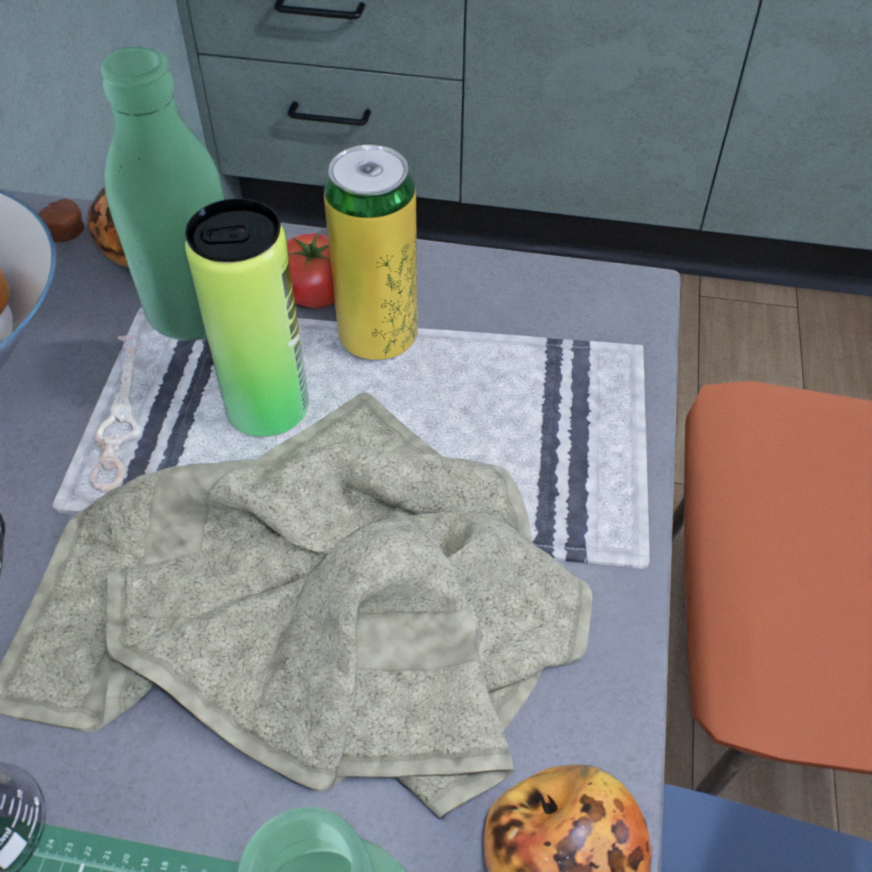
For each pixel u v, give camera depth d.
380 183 0.597
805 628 0.889
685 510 0.997
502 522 0.573
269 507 0.563
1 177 1.169
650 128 1.595
